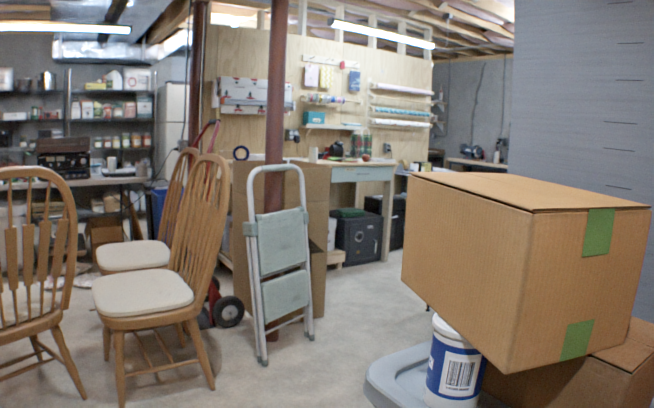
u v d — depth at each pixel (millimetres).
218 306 2341
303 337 2344
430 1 3668
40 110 4470
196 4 3062
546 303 428
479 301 499
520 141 844
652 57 583
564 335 445
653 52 580
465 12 3948
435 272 619
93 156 4933
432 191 627
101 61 4556
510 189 538
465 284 534
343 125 3834
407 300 2921
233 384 1841
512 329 430
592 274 436
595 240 426
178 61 5290
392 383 648
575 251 423
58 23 2969
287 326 2473
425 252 652
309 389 1838
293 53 3569
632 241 443
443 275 594
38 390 1580
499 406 590
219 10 4236
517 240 427
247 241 1968
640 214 438
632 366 424
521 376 567
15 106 4293
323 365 2052
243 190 2548
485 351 480
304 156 3816
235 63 3312
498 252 462
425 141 4603
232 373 1933
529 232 407
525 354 437
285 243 2107
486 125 5774
